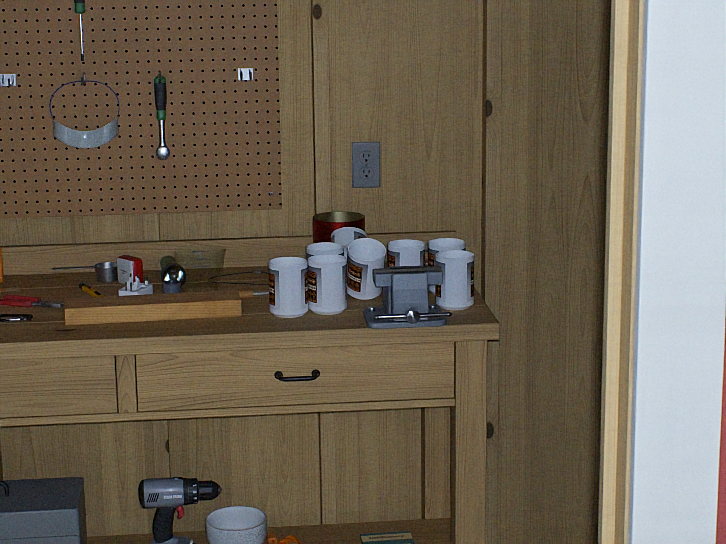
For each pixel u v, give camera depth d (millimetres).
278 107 3925
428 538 4017
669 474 1671
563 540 4369
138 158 3918
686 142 1589
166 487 3795
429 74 4029
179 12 3846
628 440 1690
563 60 4056
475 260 4156
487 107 4003
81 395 3472
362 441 4241
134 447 4178
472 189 4111
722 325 1638
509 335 4214
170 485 3798
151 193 3942
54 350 3397
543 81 4064
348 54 3996
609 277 1685
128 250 3962
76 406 3477
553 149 4108
